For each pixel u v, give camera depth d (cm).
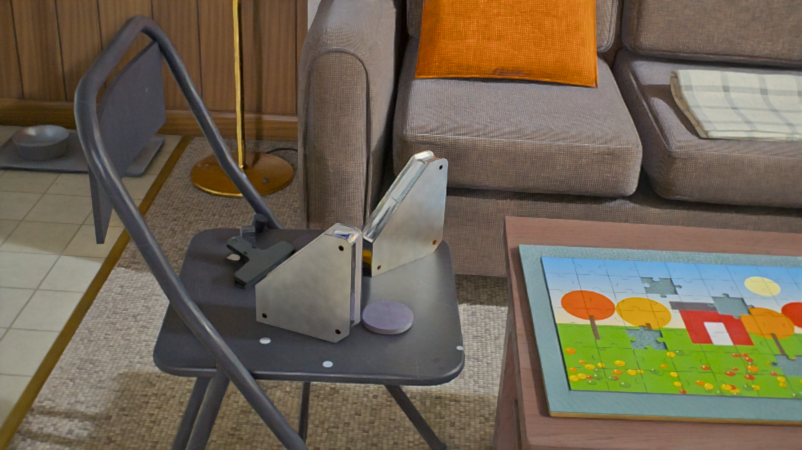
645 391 116.4
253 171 267.1
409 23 233.9
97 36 280.4
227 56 281.2
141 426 175.6
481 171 194.6
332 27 189.2
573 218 200.1
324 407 182.6
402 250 138.1
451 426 179.2
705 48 230.8
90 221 242.6
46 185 259.2
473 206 200.1
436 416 181.6
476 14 213.2
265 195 259.1
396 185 136.6
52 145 270.4
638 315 131.1
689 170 192.7
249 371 116.4
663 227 156.2
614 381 117.9
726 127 195.4
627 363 121.3
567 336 126.1
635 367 120.6
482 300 217.8
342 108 189.6
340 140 192.6
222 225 243.6
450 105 204.4
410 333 124.4
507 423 166.9
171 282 108.1
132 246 232.5
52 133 281.3
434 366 118.4
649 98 215.9
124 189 103.5
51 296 211.9
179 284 108.9
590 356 122.4
